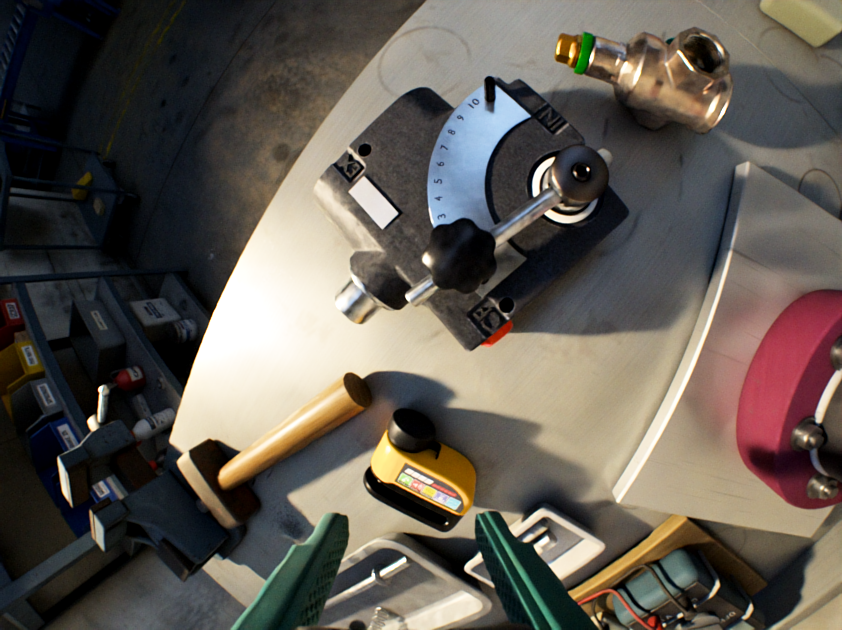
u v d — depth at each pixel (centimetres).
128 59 140.6
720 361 16.3
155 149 139.0
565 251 14.7
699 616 14.3
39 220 113.3
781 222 13.8
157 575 60.8
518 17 17.6
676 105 12.7
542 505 21.5
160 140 137.3
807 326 11.9
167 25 128.6
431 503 20.0
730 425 16.5
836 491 9.7
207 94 125.8
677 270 17.9
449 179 15.3
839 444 9.1
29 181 77.7
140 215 147.3
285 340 25.3
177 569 24.4
